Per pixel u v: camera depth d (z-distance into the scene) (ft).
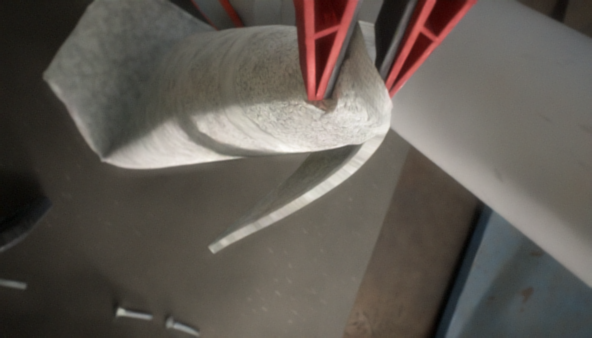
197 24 1.745
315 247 2.006
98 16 1.626
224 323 1.958
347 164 0.545
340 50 0.300
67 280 1.784
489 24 0.750
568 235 0.666
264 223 0.704
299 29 0.305
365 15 0.861
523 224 0.736
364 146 0.506
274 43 0.470
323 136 0.429
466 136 0.746
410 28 0.292
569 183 0.644
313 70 0.306
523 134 0.681
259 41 0.509
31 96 1.663
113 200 1.781
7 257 1.722
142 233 1.825
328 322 2.072
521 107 0.685
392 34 0.301
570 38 0.715
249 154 0.756
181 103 0.745
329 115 0.366
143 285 1.855
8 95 1.646
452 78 0.752
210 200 1.869
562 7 5.191
